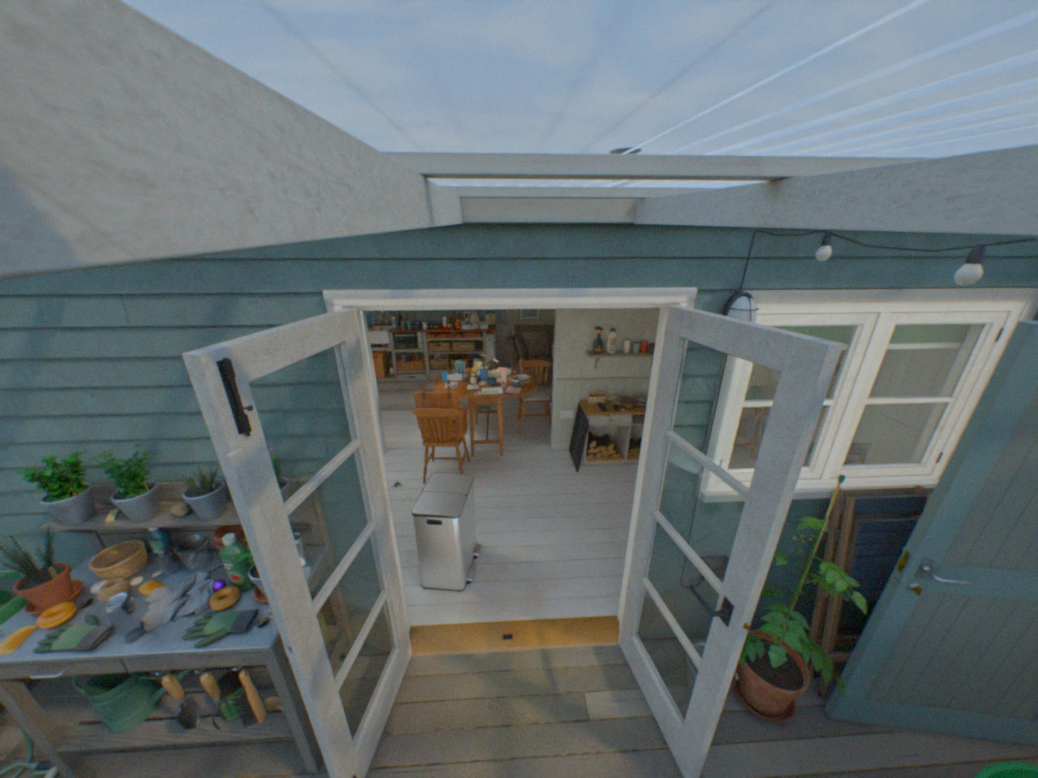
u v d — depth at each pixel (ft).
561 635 7.206
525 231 4.378
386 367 22.185
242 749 5.594
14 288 4.288
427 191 2.023
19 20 0.292
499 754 5.534
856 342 5.158
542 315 21.536
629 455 12.843
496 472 12.432
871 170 1.546
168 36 0.426
